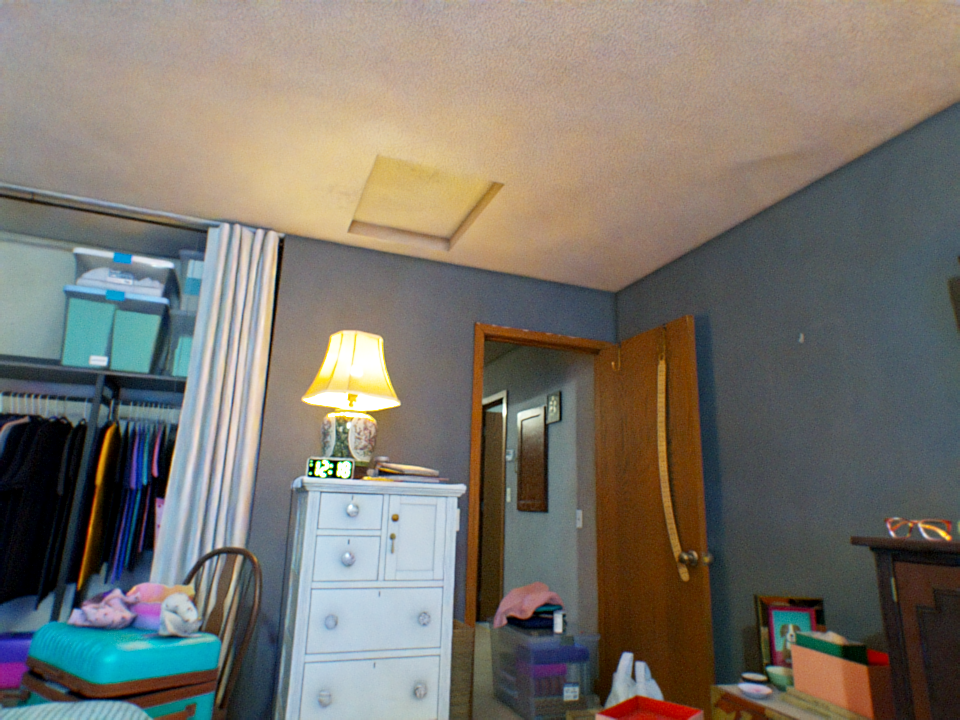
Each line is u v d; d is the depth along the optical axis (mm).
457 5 1714
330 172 2593
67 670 1569
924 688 1250
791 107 2092
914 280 2103
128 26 1836
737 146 2319
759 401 2678
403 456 3164
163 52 1936
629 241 3151
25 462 2687
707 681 2611
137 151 2491
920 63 1880
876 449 2159
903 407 2087
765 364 2670
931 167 2096
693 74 1950
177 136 2378
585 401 4082
